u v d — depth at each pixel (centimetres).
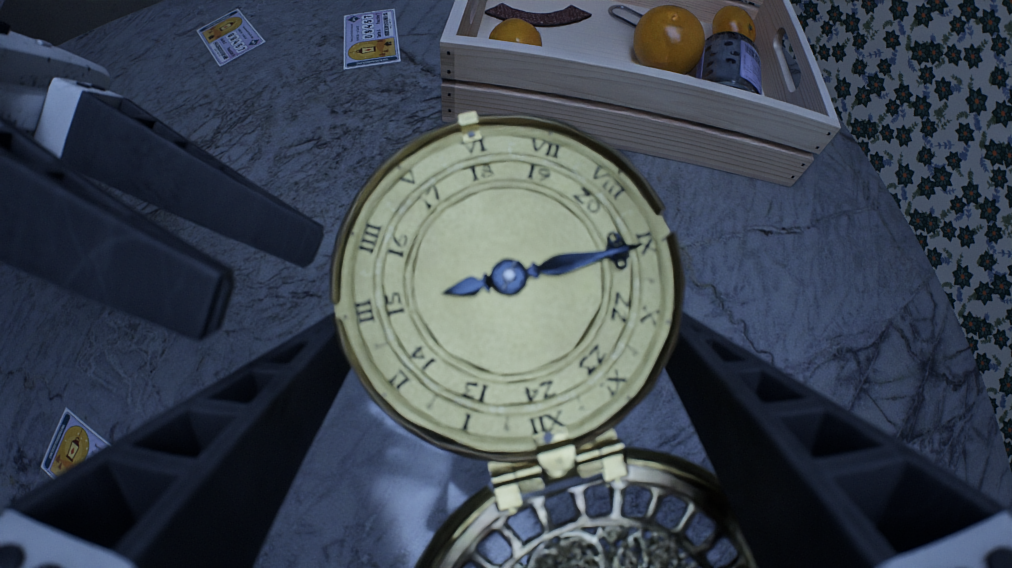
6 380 33.2
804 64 44.3
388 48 53.5
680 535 7.2
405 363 8.0
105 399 34.1
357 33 54.6
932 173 42.9
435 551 7.0
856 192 49.3
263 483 5.5
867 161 51.9
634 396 8.0
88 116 8.8
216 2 57.8
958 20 33.1
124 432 33.1
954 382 39.2
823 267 44.3
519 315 8.2
